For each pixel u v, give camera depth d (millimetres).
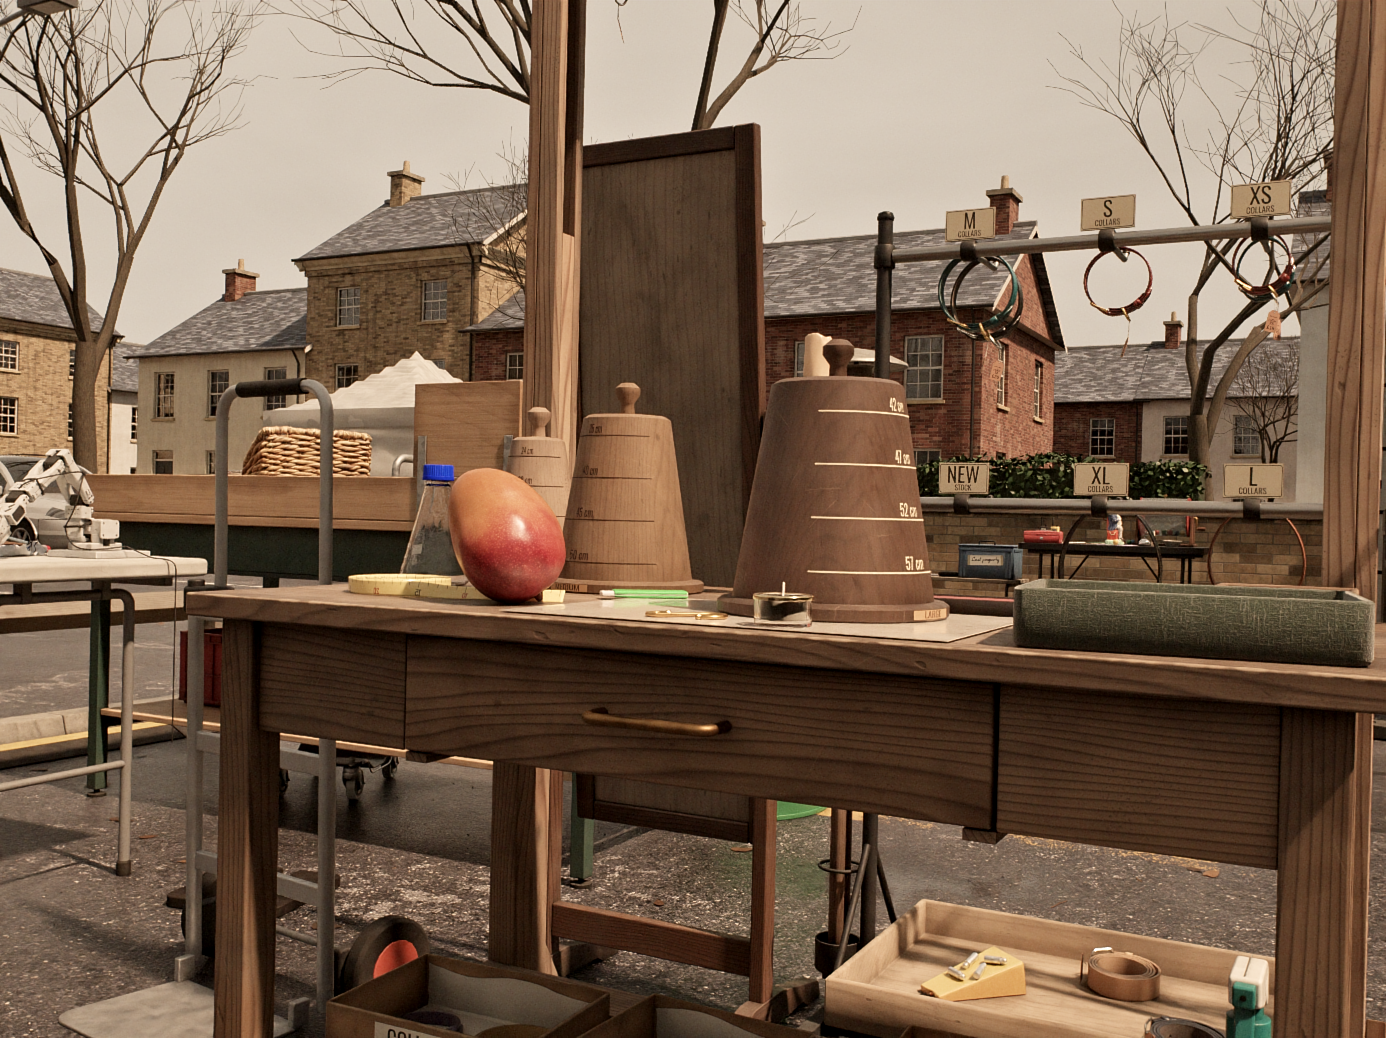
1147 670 874
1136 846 909
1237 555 9559
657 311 2203
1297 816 850
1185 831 893
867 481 1131
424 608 1176
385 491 3199
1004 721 953
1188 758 893
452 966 1548
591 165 2230
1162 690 870
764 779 1040
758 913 2119
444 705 1194
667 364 2204
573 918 2300
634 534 1457
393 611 1185
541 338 1788
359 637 1248
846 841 2106
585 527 1469
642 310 2217
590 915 2283
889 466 1143
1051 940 2159
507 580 1213
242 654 1307
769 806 2117
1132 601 911
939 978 1985
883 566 1124
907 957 2135
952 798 967
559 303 1789
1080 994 1986
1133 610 910
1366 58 1312
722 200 2125
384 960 2153
